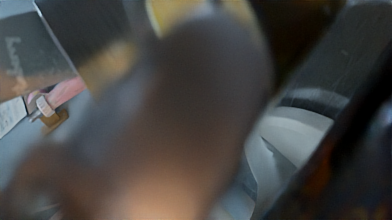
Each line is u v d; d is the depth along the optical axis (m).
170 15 0.097
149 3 0.106
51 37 0.125
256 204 0.272
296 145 0.226
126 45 0.126
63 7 0.121
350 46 0.153
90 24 0.120
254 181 0.467
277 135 0.245
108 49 0.122
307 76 0.202
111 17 0.124
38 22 0.122
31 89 0.131
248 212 0.565
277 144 0.254
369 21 0.133
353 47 0.152
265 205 0.249
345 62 0.164
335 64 0.172
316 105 0.213
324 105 0.204
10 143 0.771
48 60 0.126
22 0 1.324
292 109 0.229
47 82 0.135
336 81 0.180
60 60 0.131
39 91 0.746
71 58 0.114
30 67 0.121
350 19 0.143
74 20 0.119
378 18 0.128
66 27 0.117
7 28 0.113
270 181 0.255
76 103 0.820
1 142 0.780
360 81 0.161
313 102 0.214
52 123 0.767
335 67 0.173
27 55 0.118
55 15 0.119
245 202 0.578
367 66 0.151
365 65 0.152
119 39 0.124
